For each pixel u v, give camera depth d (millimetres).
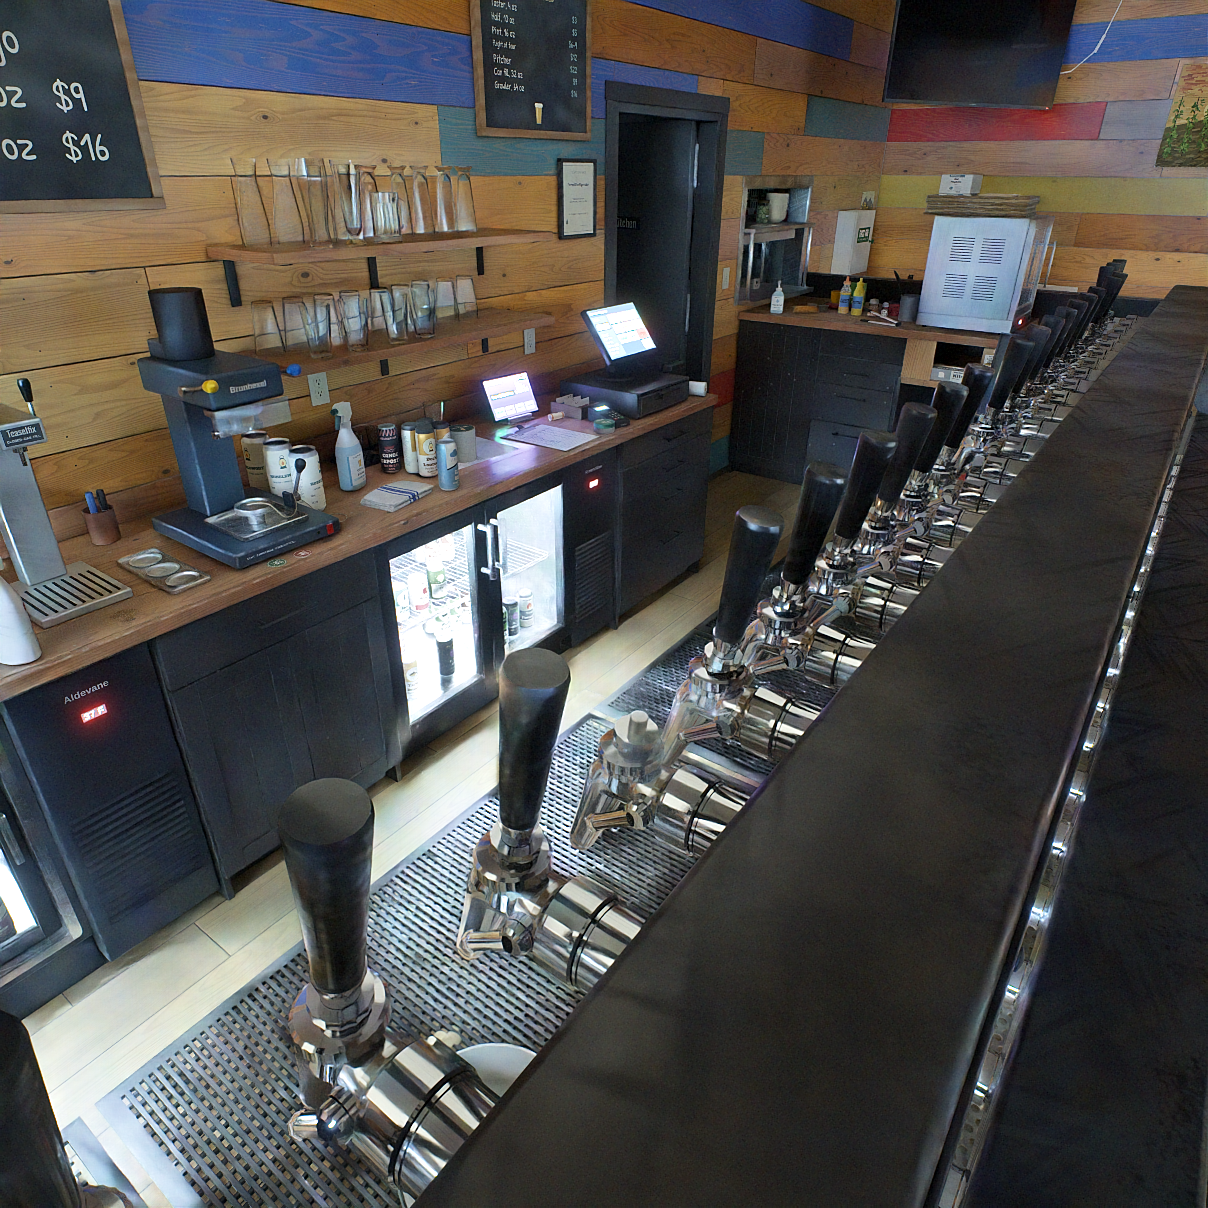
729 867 280
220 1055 1861
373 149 2657
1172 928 551
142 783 1957
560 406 3347
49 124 1922
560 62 3183
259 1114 1745
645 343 3510
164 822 2034
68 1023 1939
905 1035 226
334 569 2209
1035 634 422
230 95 2252
